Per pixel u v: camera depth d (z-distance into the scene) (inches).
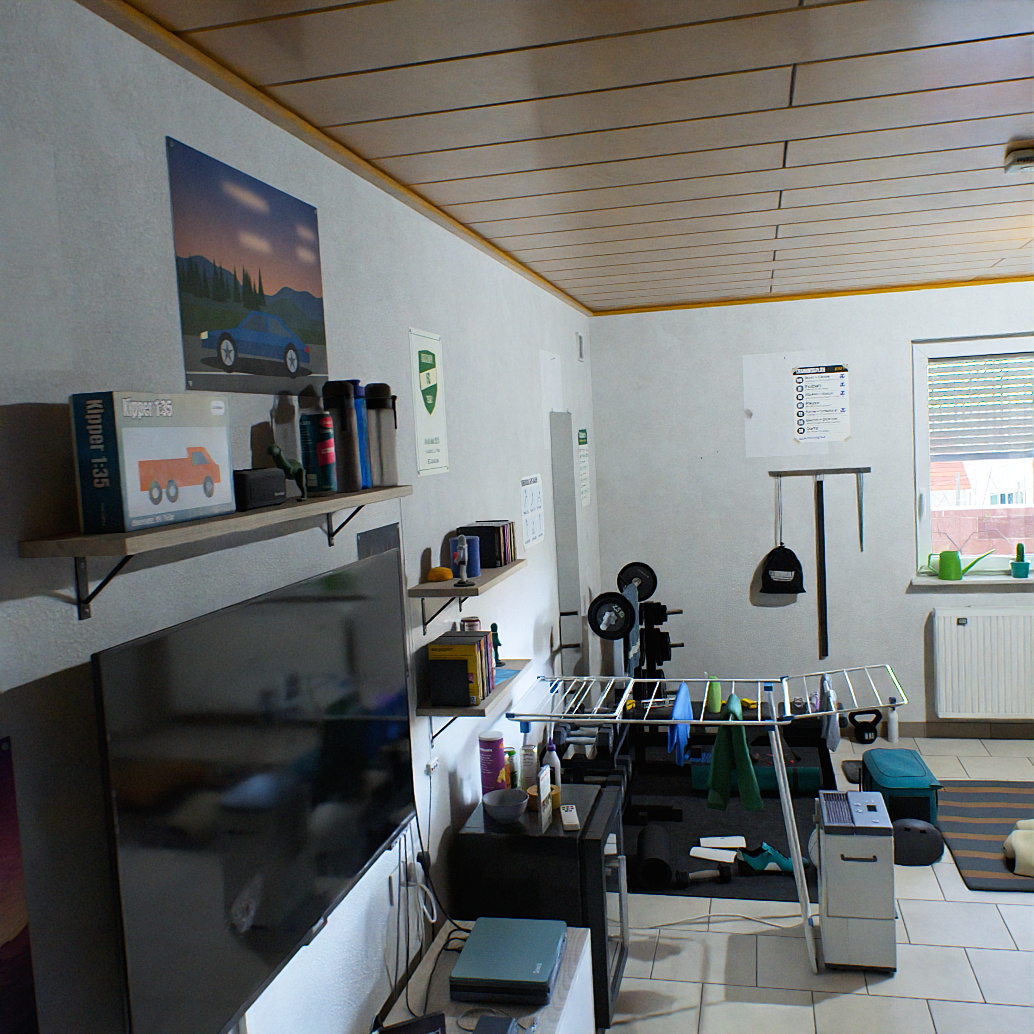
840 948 131.36
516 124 88.10
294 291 83.94
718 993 128.45
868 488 222.85
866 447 222.16
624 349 232.27
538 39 69.32
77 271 57.11
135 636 61.23
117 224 60.86
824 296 219.83
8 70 52.29
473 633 114.42
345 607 81.15
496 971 94.56
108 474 53.73
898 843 162.38
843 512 224.53
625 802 167.05
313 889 73.78
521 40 69.33
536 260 158.23
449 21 65.51
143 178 63.64
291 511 68.15
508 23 66.34
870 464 222.29
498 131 89.85
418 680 110.89
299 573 83.24
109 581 56.13
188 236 68.39
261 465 77.49
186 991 57.45
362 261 99.03
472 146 94.33
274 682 68.99
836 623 227.08
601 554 237.92
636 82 79.03
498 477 147.98
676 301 220.44
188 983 57.68
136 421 55.10
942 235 155.57
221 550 71.33
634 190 115.03
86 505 54.22
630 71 76.52
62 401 55.50
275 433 79.92
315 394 87.27
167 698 56.60
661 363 230.64
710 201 122.88
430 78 75.70
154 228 64.63
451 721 113.52
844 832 129.87
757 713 189.21
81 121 57.89
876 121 93.08
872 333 219.70
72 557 55.88
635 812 185.95
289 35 66.36
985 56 77.45
